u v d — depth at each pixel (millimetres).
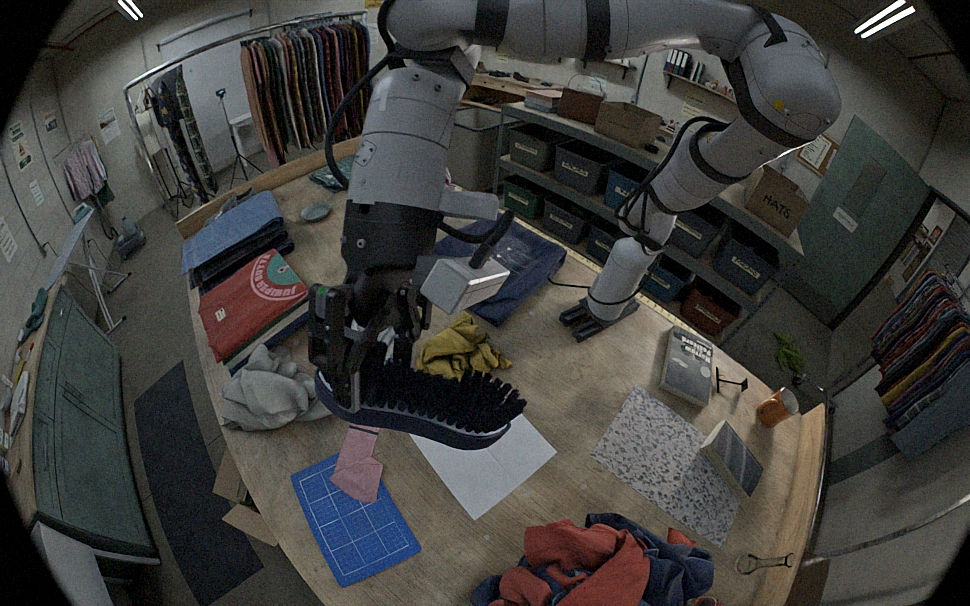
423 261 209
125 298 1522
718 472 510
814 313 2259
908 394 500
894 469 542
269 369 490
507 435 568
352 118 1481
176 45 1454
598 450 557
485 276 193
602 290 694
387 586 351
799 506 389
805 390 1636
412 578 369
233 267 722
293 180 1178
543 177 2064
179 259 1931
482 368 612
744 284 1457
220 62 2187
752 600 292
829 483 1079
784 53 110
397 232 195
